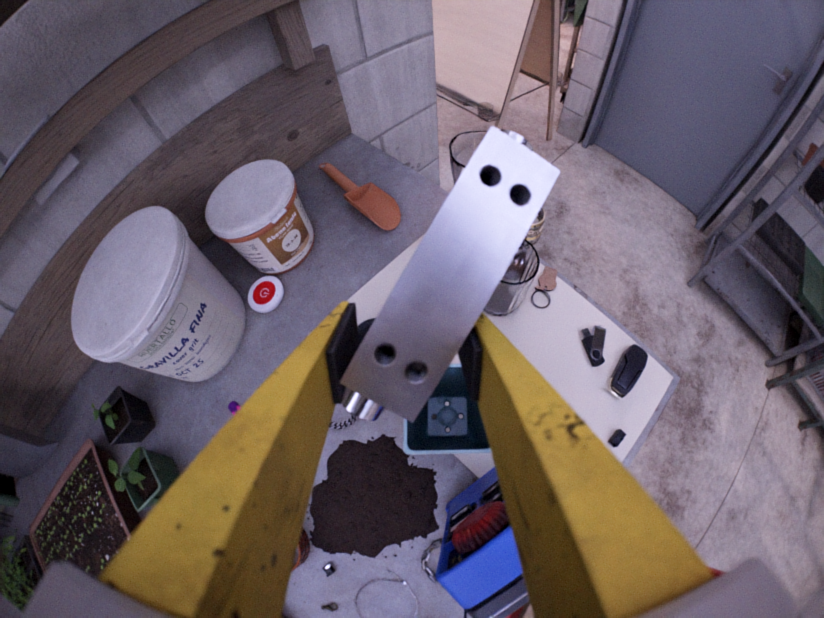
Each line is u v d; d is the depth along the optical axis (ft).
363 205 1.724
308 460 0.174
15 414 1.016
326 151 1.967
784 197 2.231
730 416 3.484
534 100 6.593
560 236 4.955
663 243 4.785
